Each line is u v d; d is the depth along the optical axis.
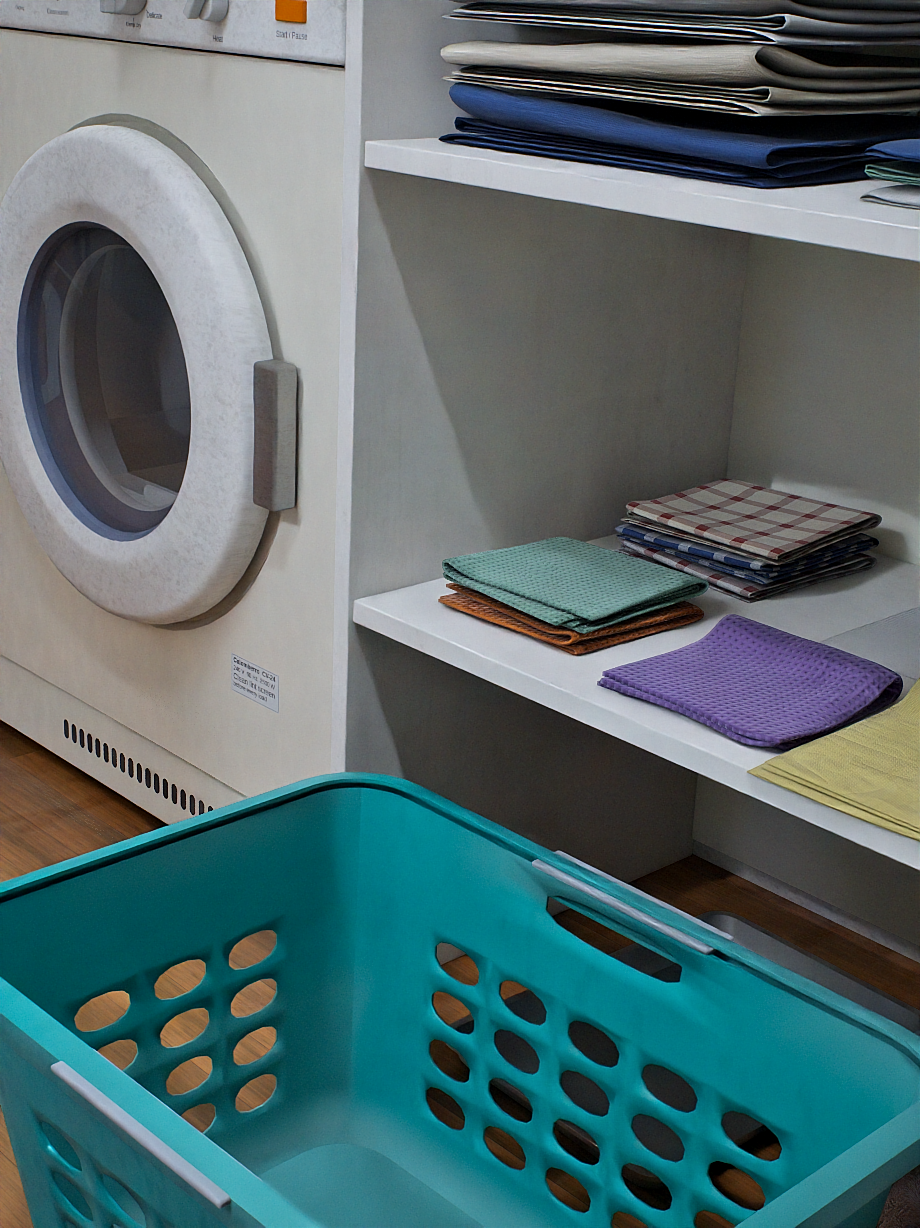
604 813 1.681
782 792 1.109
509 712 1.549
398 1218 1.257
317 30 1.354
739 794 1.731
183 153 1.532
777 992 1.073
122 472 1.819
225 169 1.481
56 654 1.855
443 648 1.319
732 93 1.107
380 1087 1.334
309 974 1.314
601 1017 1.174
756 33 1.101
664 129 1.138
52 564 1.823
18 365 1.722
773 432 1.614
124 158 1.519
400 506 1.395
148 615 1.639
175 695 1.701
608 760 1.662
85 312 1.798
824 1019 1.051
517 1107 1.391
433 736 1.493
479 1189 1.269
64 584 1.814
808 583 1.463
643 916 1.142
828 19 1.108
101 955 1.185
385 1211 1.263
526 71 1.235
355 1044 1.336
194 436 1.521
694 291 1.561
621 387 1.531
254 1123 1.298
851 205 1.040
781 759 1.129
